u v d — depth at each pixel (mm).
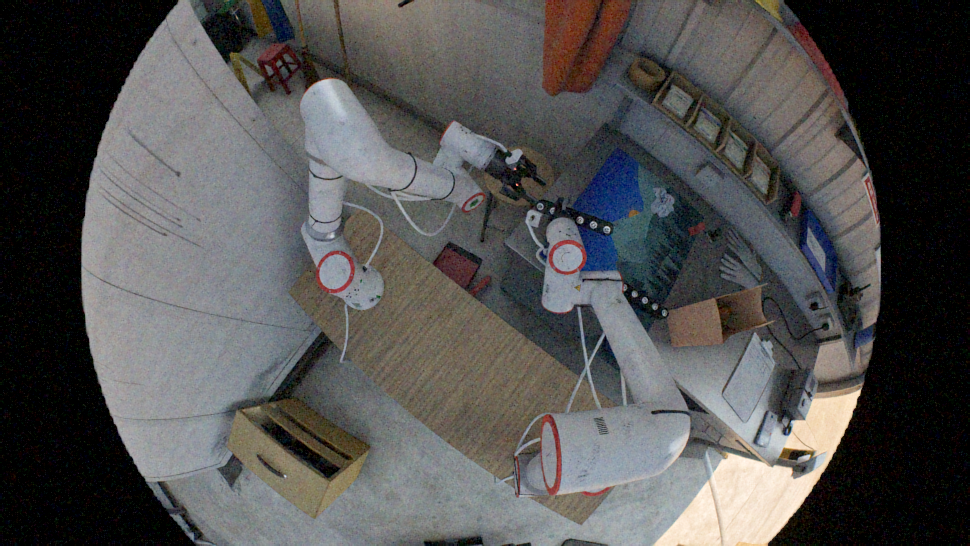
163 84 266
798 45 197
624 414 344
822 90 301
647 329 860
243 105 489
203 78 352
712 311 650
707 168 859
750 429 743
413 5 1135
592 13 624
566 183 993
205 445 984
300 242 991
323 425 1464
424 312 928
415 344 901
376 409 1603
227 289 775
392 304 933
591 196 981
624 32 721
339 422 1571
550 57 838
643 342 479
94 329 235
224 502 1286
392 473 1494
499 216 1934
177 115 350
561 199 764
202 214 558
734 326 763
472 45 1187
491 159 770
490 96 1437
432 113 1961
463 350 898
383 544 1336
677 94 680
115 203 277
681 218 967
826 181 485
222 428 1093
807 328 841
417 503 1441
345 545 1310
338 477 1084
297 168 766
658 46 682
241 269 793
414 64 1582
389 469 1500
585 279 655
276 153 666
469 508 1439
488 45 1133
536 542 1361
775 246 842
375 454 1524
